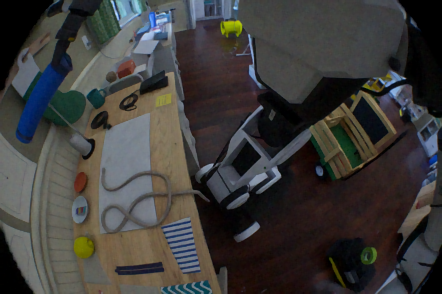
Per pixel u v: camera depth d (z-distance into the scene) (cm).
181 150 47.9
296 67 17.3
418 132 152.5
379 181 115.1
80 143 41.6
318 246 93.9
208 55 218.4
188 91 171.5
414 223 60.0
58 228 26.9
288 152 38.4
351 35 7.4
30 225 14.1
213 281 30.7
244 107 157.1
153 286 29.0
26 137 12.9
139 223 36.2
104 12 44.0
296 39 13.2
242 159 52.3
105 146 49.5
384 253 77.6
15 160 12.3
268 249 96.3
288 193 115.2
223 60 208.0
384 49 6.1
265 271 88.5
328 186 116.4
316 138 106.1
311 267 86.6
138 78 70.7
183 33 295.8
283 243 97.6
